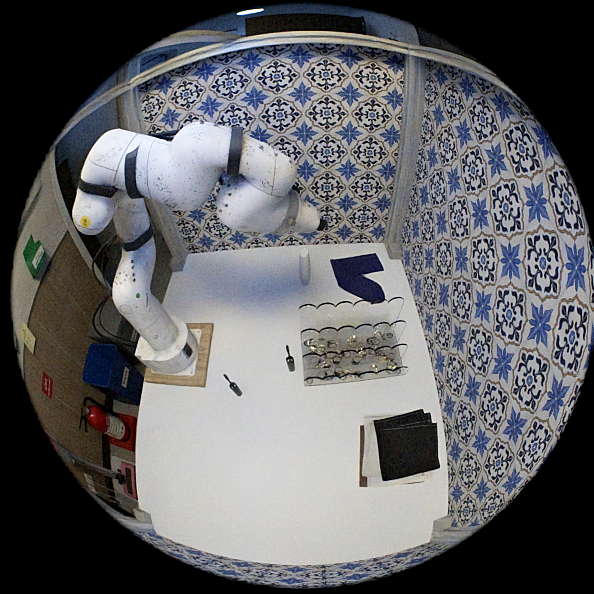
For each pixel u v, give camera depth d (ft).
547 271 0.715
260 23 3.550
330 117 1.793
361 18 3.447
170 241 2.581
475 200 1.234
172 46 4.642
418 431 1.630
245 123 1.804
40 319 2.546
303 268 2.336
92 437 3.325
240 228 1.177
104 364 4.342
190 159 0.860
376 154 2.051
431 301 2.001
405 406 1.804
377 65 1.371
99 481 2.726
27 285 2.131
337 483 1.494
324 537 1.215
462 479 1.189
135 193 0.904
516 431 0.808
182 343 1.872
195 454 1.622
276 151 1.045
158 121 1.643
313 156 2.080
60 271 3.235
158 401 1.870
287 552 1.122
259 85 1.541
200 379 1.953
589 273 0.375
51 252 2.904
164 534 1.066
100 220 0.934
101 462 3.232
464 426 1.360
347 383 1.953
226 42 1.072
